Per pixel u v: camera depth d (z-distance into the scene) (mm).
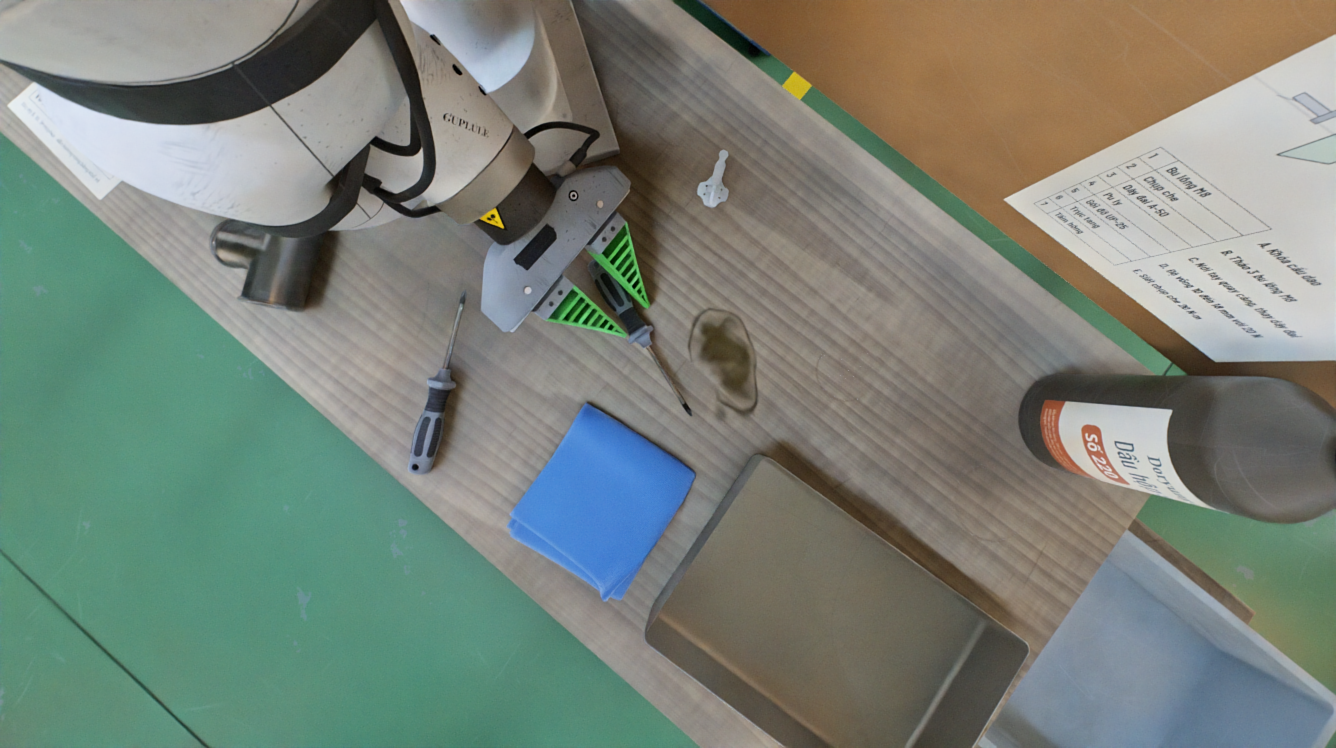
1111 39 227
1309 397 269
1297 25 183
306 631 1178
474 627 1181
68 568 1187
